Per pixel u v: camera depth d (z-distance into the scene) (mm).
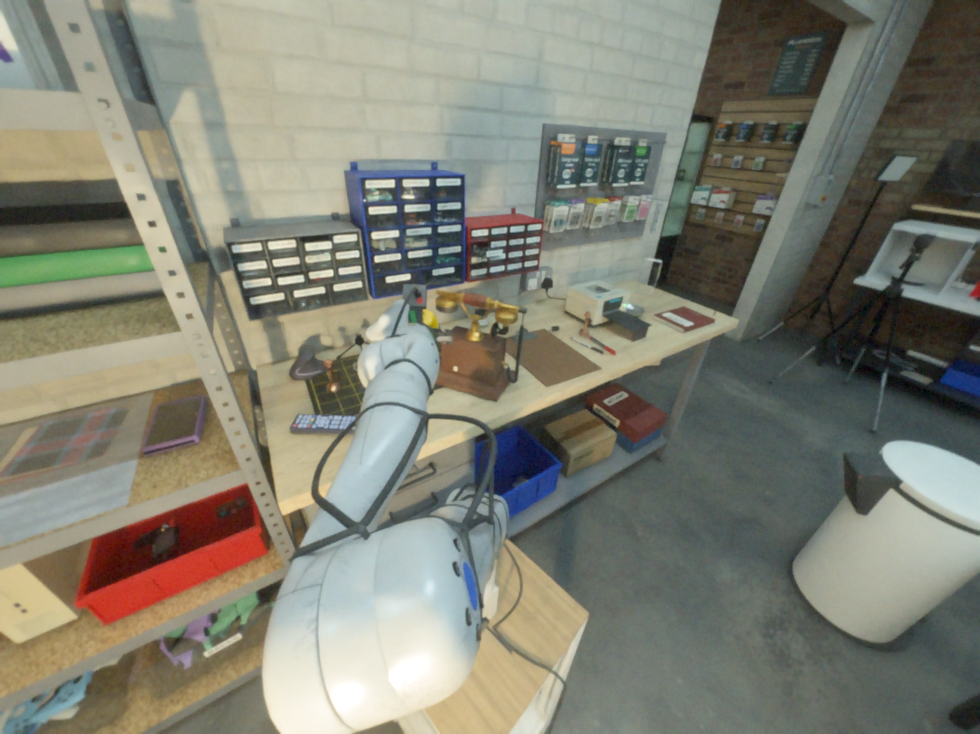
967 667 1264
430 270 1318
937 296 2416
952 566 1076
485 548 334
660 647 1293
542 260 1595
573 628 729
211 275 902
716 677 1223
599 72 1337
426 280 1217
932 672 1250
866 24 2253
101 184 793
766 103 3411
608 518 1734
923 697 1190
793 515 1786
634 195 1706
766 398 2624
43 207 740
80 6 420
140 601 868
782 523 1745
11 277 616
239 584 939
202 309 639
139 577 832
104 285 686
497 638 223
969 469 1150
